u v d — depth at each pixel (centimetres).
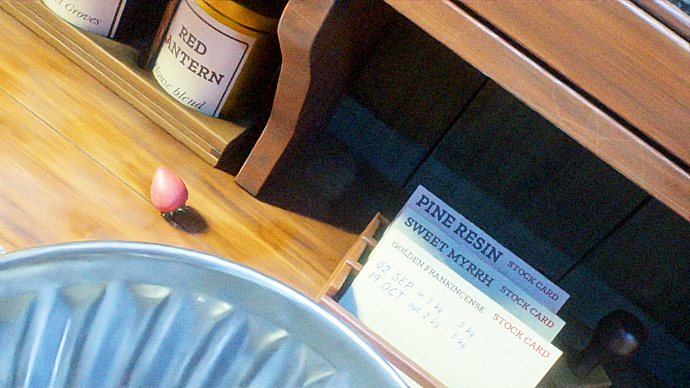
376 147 56.1
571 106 26.9
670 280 51.6
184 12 43.7
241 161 48.9
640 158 26.8
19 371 25.6
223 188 45.9
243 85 46.0
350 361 26.5
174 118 46.3
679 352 53.9
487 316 38.8
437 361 39.3
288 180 50.1
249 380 28.6
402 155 55.5
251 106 49.1
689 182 26.5
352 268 39.7
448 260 41.4
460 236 43.7
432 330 39.2
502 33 27.5
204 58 44.1
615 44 25.3
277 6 43.8
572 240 53.2
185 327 27.0
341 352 26.6
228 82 45.3
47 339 25.1
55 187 38.9
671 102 25.5
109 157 42.7
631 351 44.3
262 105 50.9
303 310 26.3
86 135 43.0
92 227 38.1
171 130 46.8
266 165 45.2
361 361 26.3
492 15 26.5
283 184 49.4
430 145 54.2
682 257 50.4
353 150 57.0
